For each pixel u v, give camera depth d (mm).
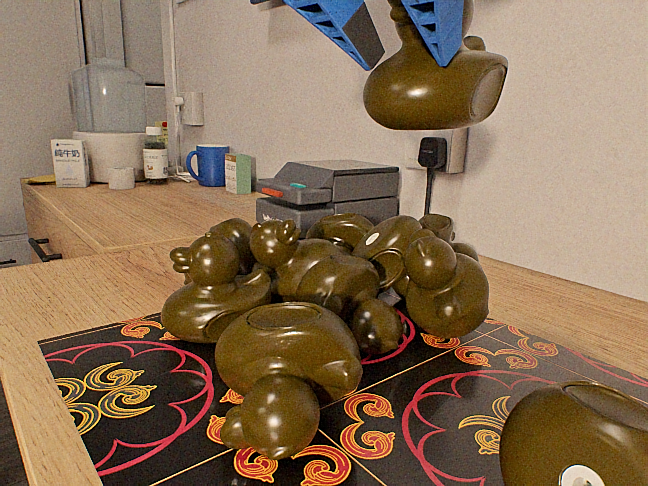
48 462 252
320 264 369
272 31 990
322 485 242
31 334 389
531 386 338
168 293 485
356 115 833
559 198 579
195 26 1256
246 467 252
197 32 1252
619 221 531
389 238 440
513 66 600
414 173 750
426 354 378
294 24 930
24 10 1922
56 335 389
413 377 344
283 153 1025
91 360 352
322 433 281
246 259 462
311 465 255
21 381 324
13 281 503
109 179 1072
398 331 363
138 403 303
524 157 606
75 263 566
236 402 307
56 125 2086
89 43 1997
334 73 861
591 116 538
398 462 259
